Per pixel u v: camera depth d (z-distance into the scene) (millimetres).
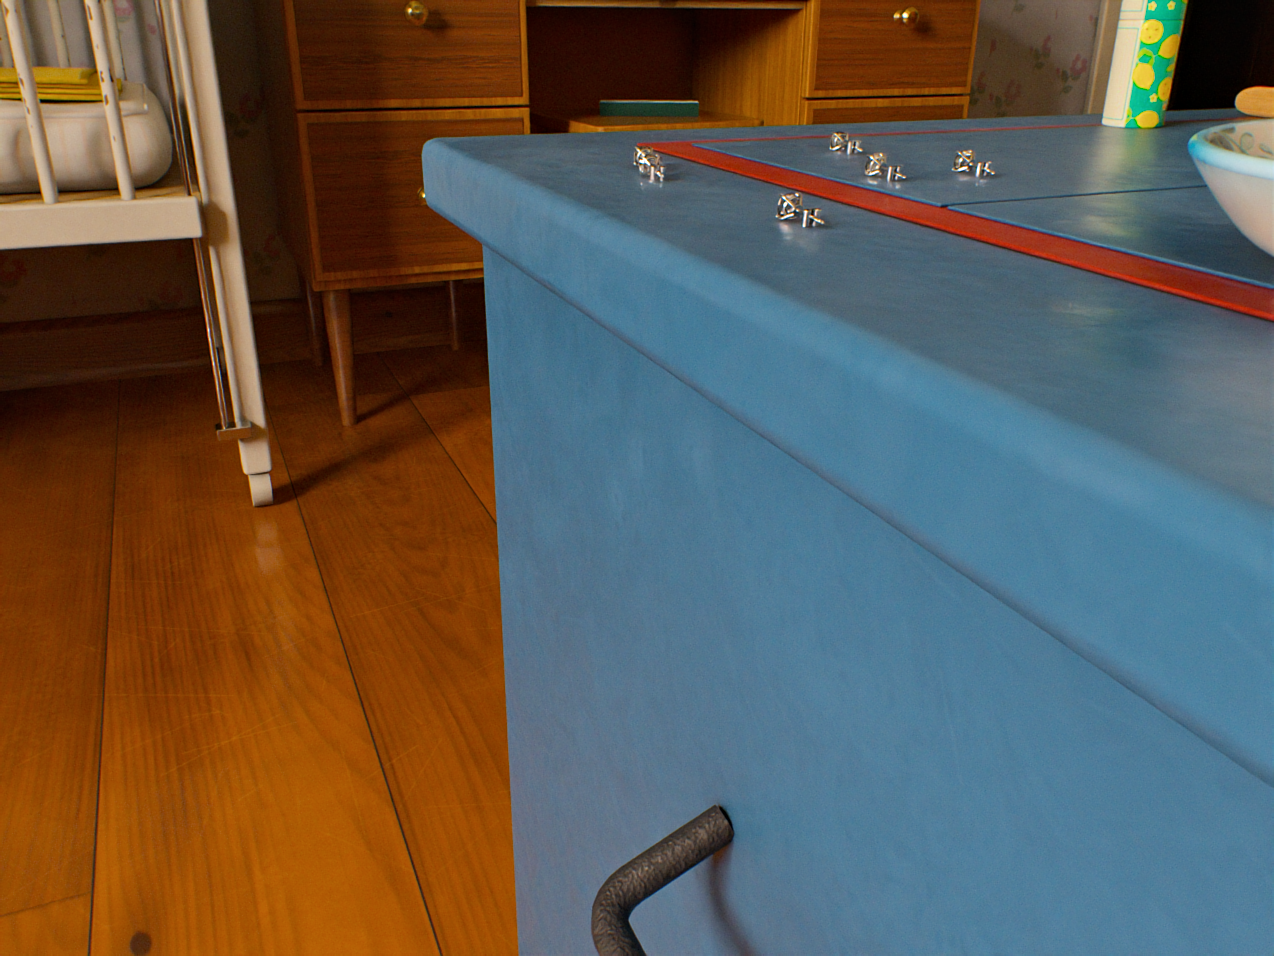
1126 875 152
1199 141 186
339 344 1611
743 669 258
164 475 1487
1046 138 409
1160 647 117
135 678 1037
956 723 183
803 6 1696
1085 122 495
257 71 1804
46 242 1154
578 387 340
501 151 376
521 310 385
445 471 1508
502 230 328
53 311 1811
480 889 791
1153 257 210
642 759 336
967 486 143
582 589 368
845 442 168
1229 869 135
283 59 1465
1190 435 126
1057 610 130
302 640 1101
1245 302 180
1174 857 143
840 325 172
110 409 1728
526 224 305
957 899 190
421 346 2065
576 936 447
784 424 185
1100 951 159
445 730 965
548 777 451
